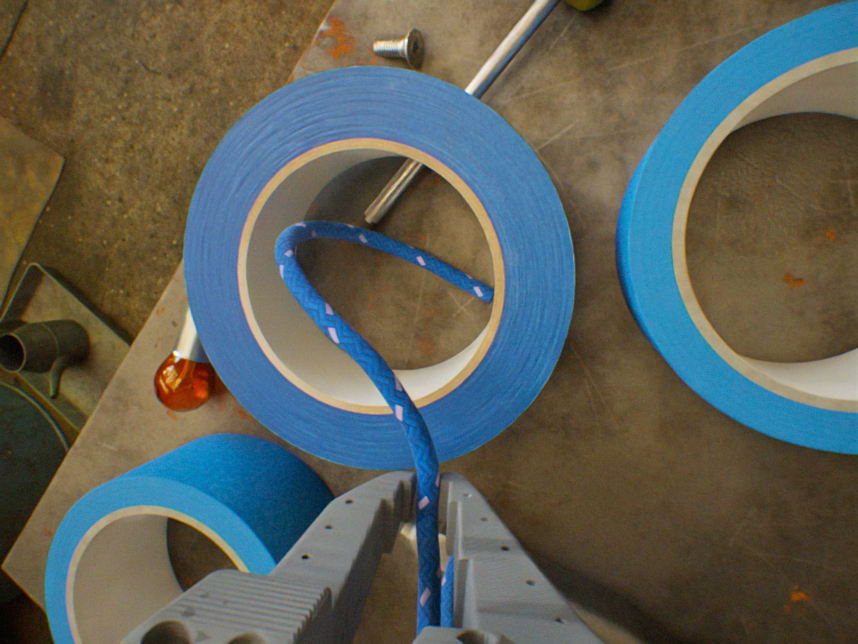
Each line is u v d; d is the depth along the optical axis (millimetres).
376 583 223
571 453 198
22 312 1408
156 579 239
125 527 217
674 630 194
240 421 232
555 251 152
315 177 182
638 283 141
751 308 178
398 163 203
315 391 176
